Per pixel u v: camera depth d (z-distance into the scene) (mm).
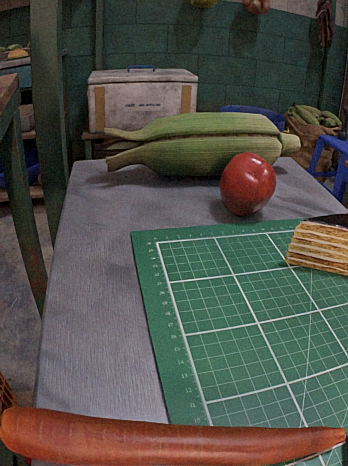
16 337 1096
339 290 245
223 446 129
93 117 1633
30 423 127
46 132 451
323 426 140
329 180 2347
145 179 397
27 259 535
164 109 1673
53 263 266
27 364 1008
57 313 222
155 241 290
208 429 137
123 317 223
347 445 139
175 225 318
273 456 127
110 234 302
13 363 1003
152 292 239
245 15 1788
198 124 358
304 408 164
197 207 347
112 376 185
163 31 1801
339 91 2175
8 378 948
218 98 2121
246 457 127
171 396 172
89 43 1770
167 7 1706
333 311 226
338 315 223
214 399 171
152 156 363
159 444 129
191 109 1694
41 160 474
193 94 1647
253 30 1857
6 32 1595
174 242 290
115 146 395
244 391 175
